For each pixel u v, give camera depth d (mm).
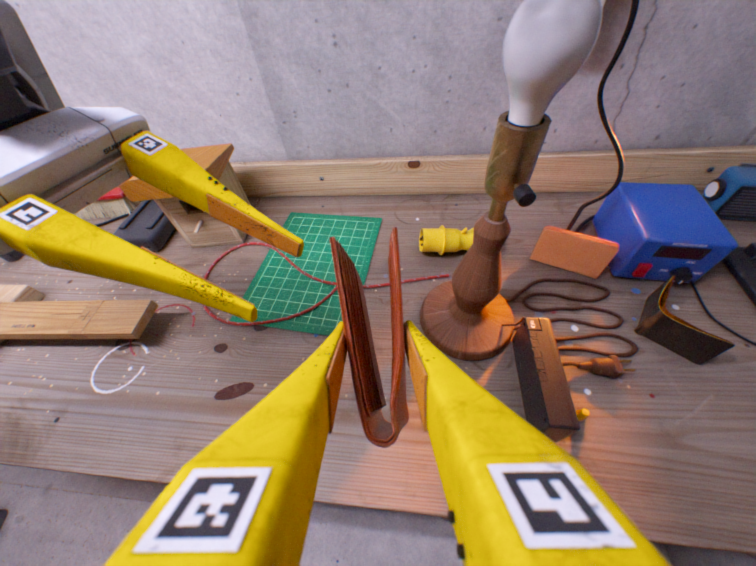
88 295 604
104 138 196
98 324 484
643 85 521
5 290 580
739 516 319
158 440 419
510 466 61
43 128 180
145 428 430
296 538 63
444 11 471
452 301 472
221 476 60
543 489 55
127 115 207
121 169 211
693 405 387
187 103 620
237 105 613
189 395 455
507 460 63
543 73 201
